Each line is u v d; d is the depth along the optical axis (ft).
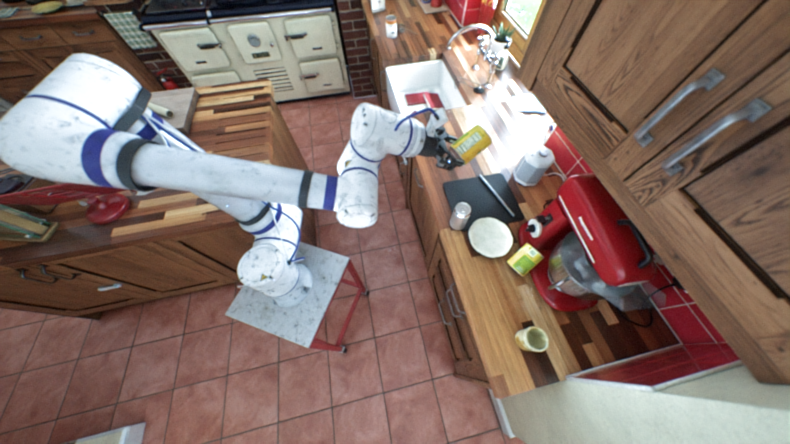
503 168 4.025
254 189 1.773
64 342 5.520
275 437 4.723
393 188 7.512
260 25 7.065
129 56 7.547
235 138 4.364
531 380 2.632
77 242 3.411
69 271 3.911
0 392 5.091
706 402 1.437
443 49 5.732
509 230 3.337
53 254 3.331
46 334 5.599
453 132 4.427
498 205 3.666
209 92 4.983
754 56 1.215
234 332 5.600
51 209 3.634
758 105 1.217
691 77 1.444
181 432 4.767
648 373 2.091
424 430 4.765
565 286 2.636
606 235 2.239
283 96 9.066
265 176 1.780
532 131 4.433
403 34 6.057
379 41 5.905
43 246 3.384
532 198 3.743
